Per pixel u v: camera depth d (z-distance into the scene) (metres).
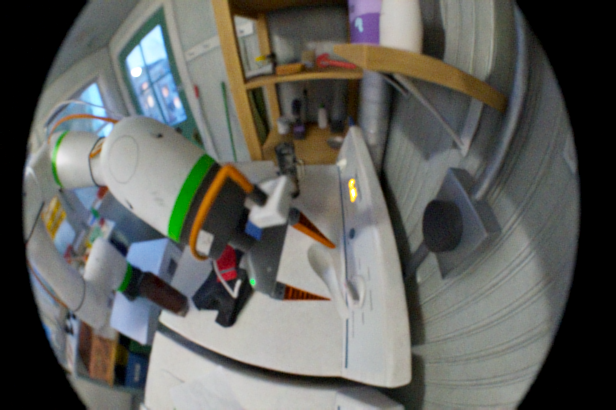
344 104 1.002
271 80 0.527
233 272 0.441
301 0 0.502
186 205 0.135
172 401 0.190
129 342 0.724
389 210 0.533
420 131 0.305
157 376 0.227
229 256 0.477
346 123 1.043
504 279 0.085
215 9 0.324
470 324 0.126
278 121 0.983
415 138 0.332
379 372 0.170
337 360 0.291
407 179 0.393
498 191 0.109
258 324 0.360
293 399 0.241
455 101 0.171
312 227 0.294
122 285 0.354
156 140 0.120
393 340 0.182
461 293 0.165
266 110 1.085
